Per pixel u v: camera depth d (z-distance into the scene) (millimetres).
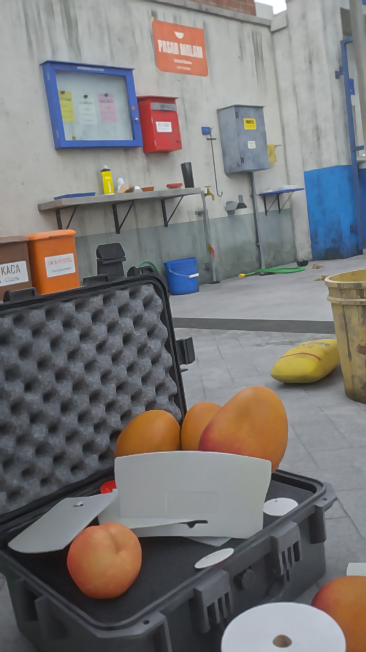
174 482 745
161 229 4736
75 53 4126
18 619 806
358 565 859
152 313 1027
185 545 760
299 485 878
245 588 713
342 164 5566
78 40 4141
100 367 952
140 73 4543
